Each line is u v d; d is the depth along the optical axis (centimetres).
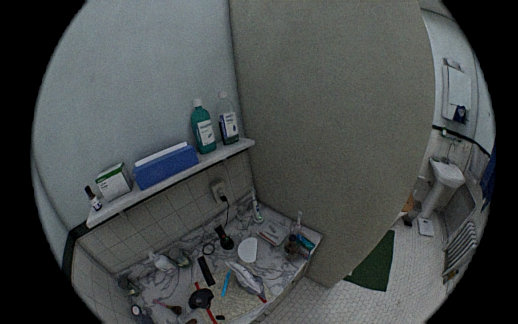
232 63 56.7
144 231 39.1
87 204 19.1
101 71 17.8
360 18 18.9
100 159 24.7
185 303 28.4
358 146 35.6
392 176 29.8
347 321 38.5
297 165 55.6
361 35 21.6
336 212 49.4
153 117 38.4
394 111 24.5
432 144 85.3
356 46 24.3
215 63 50.7
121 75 24.7
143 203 39.2
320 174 49.2
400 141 25.6
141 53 27.3
